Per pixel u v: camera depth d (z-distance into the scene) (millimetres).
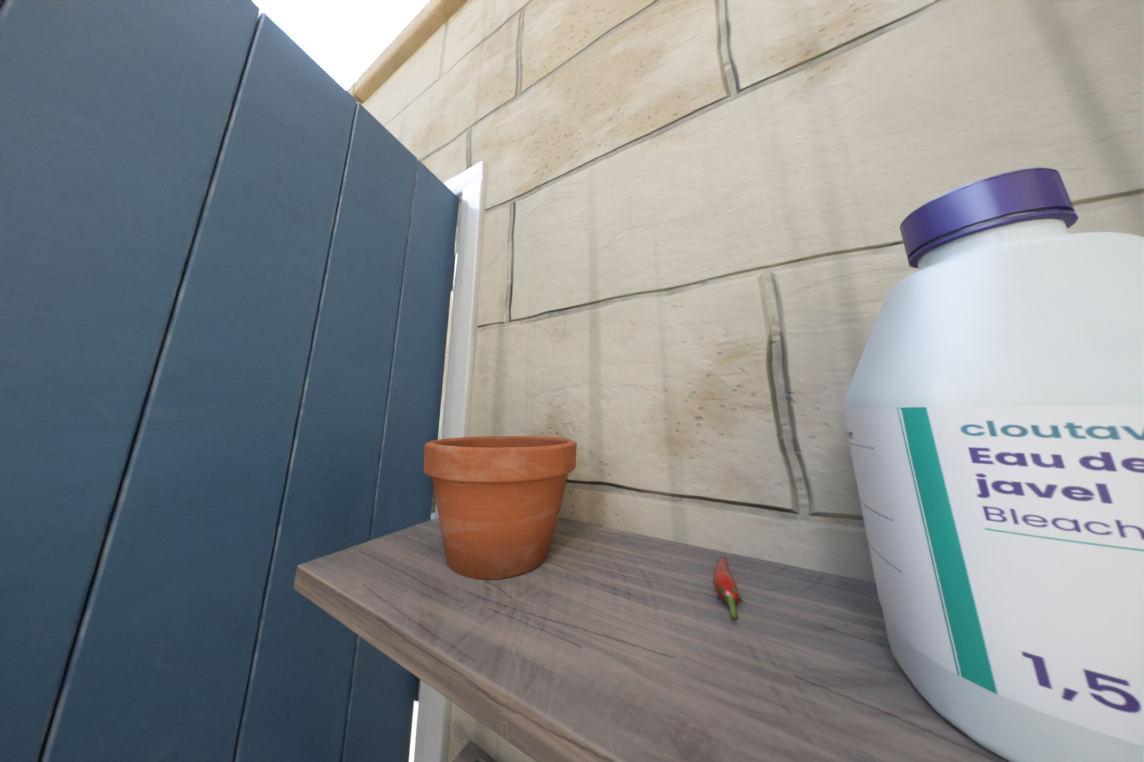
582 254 389
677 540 275
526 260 438
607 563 232
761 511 248
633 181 370
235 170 265
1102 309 104
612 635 156
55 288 184
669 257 328
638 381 320
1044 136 207
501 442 320
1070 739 91
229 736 237
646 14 408
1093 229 189
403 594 191
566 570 221
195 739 221
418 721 372
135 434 210
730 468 264
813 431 240
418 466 420
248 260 269
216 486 240
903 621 126
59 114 190
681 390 297
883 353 141
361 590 195
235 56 271
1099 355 101
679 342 306
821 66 286
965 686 106
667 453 293
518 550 211
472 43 638
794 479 241
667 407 301
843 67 277
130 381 207
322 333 320
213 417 242
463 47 655
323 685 297
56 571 178
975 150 223
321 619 299
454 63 663
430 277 467
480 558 207
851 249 249
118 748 192
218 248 252
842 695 123
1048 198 122
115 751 191
